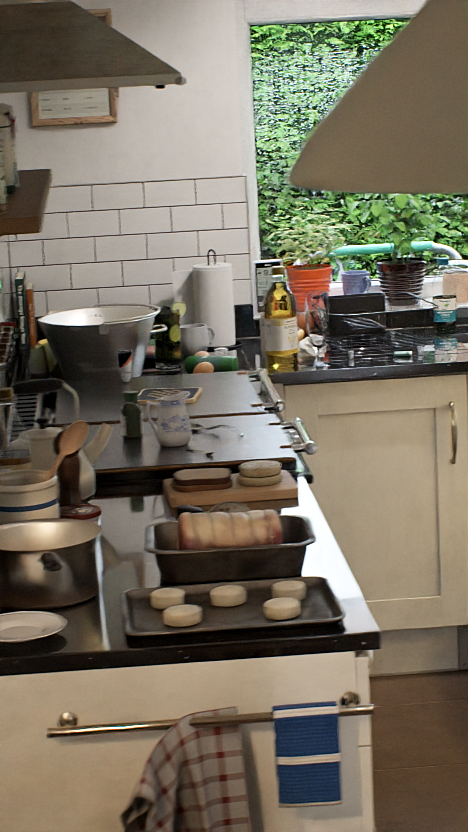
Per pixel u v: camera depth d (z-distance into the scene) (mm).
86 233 5713
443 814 4513
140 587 3280
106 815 3009
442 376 5272
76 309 5371
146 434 4347
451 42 1213
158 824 2917
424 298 6038
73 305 5752
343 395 5262
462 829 4424
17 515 3366
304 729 2939
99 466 4053
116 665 2961
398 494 5336
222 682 2981
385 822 4485
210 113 5681
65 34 4079
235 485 3883
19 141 5655
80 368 5156
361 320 5503
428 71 1207
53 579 3164
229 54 5652
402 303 5890
